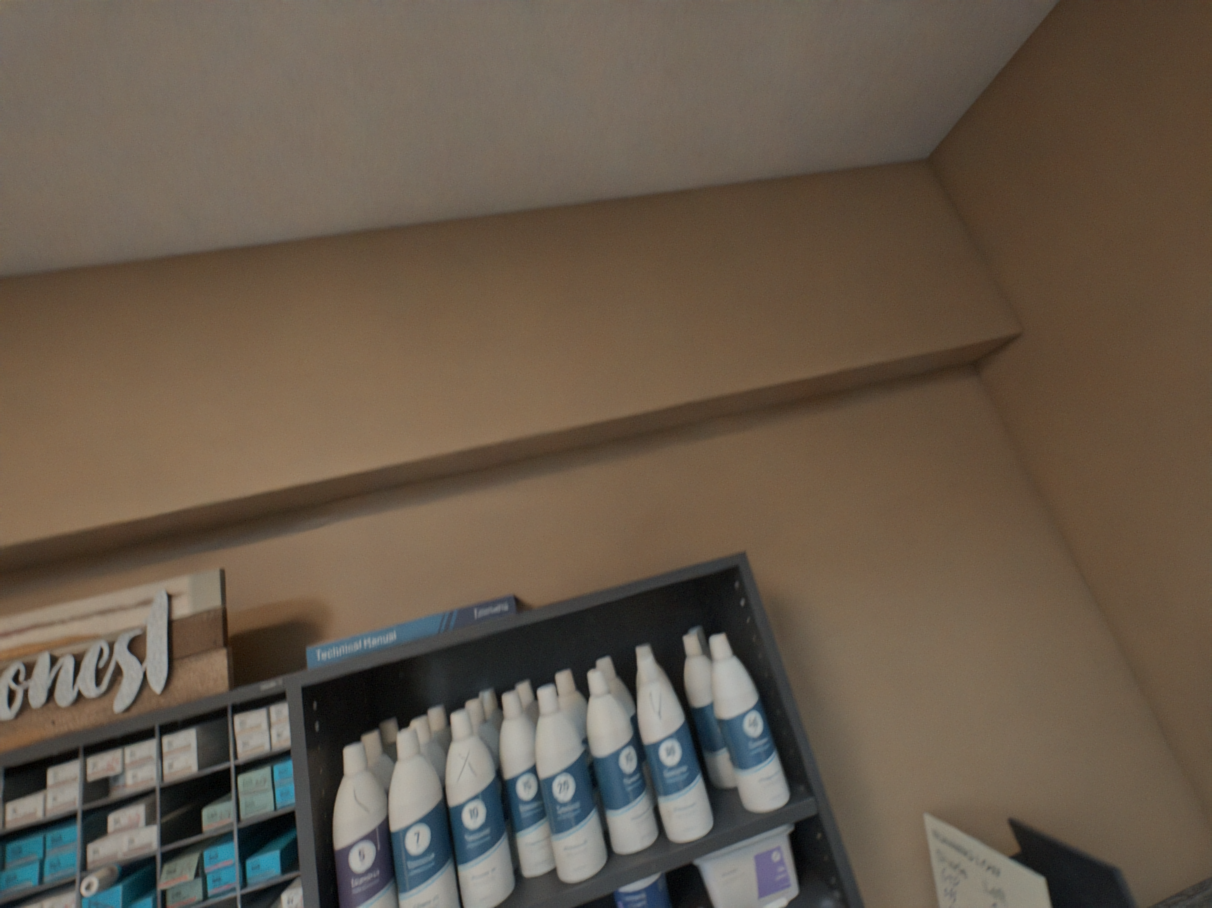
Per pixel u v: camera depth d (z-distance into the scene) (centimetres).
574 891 70.9
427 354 107.7
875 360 119.6
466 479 117.5
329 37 78.4
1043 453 129.4
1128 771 113.3
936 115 128.2
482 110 96.0
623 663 107.9
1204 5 86.3
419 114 93.6
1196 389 98.0
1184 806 112.3
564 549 115.0
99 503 91.8
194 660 80.4
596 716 82.1
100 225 98.1
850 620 117.0
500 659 105.6
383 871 71.2
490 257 116.9
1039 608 122.9
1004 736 112.7
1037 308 123.1
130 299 104.4
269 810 77.0
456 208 116.7
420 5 77.5
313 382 103.1
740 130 116.5
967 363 143.1
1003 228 126.8
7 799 74.5
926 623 118.7
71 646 79.2
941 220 135.8
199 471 95.4
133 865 72.8
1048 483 129.8
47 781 80.6
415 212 114.8
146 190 93.9
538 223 121.3
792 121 118.0
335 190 104.1
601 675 85.3
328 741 79.2
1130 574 116.1
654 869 72.7
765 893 78.8
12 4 65.9
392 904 70.7
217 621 82.5
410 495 115.0
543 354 110.7
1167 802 112.1
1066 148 110.1
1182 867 108.3
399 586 108.8
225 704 77.6
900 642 116.7
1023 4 104.4
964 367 142.5
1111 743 114.8
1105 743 114.6
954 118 130.9
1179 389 100.5
